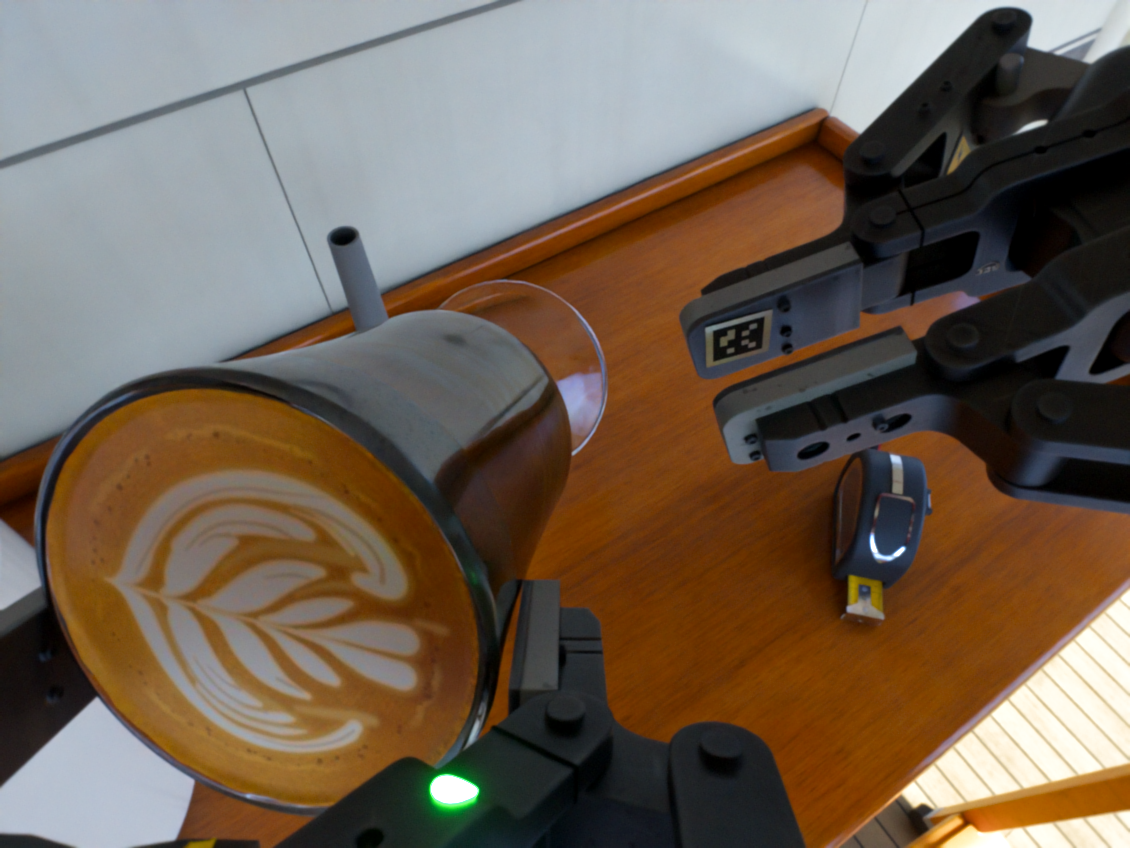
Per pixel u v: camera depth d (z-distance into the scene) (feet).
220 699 0.378
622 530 1.880
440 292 2.249
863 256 0.485
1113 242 0.399
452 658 0.339
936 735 1.602
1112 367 0.460
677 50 2.168
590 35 1.955
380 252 2.094
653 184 2.481
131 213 1.610
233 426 0.323
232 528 0.341
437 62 1.763
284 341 2.082
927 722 1.618
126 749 1.253
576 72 2.019
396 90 1.756
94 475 0.348
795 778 1.553
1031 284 0.419
